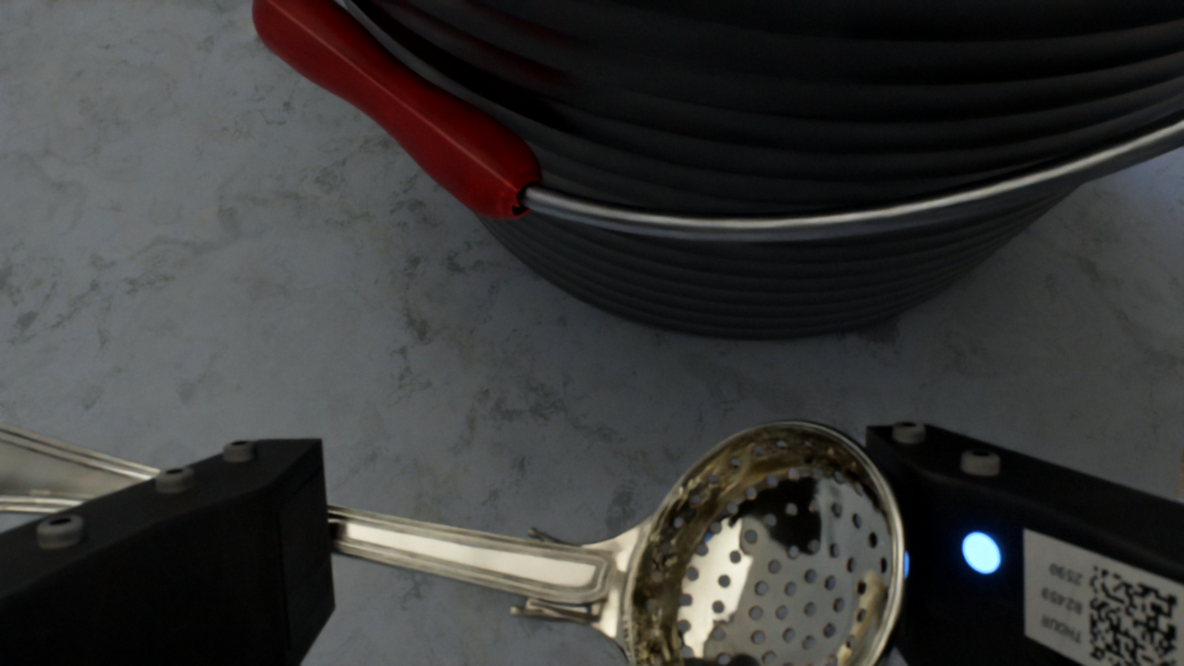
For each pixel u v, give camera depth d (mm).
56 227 351
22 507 121
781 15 138
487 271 337
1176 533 78
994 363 315
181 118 374
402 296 333
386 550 121
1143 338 318
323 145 366
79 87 383
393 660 276
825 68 149
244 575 95
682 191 203
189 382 319
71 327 331
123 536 83
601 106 178
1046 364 315
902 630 104
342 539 121
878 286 262
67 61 390
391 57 208
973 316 324
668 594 124
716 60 152
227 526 93
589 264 274
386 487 300
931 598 98
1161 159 353
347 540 121
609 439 306
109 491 123
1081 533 81
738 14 139
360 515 123
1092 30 140
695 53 152
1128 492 88
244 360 323
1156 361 314
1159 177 349
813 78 152
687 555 126
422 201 352
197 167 362
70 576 76
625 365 318
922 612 100
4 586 72
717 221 175
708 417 309
